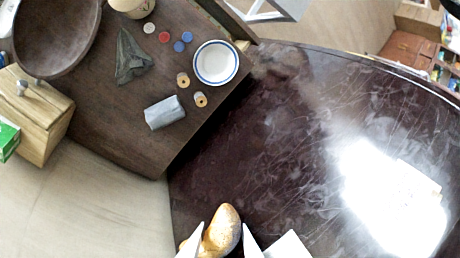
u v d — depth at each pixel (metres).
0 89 0.142
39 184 0.233
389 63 1.407
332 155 0.244
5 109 0.159
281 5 0.543
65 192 0.280
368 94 0.237
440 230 0.083
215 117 0.564
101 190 0.368
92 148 0.414
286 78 0.409
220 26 0.494
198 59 0.385
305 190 0.249
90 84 0.337
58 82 0.300
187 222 0.405
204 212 0.382
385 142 0.189
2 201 0.128
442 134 0.123
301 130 0.309
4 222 0.110
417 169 0.140
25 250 0.121
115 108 0.388
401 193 0.146
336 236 0.182
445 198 0.094
